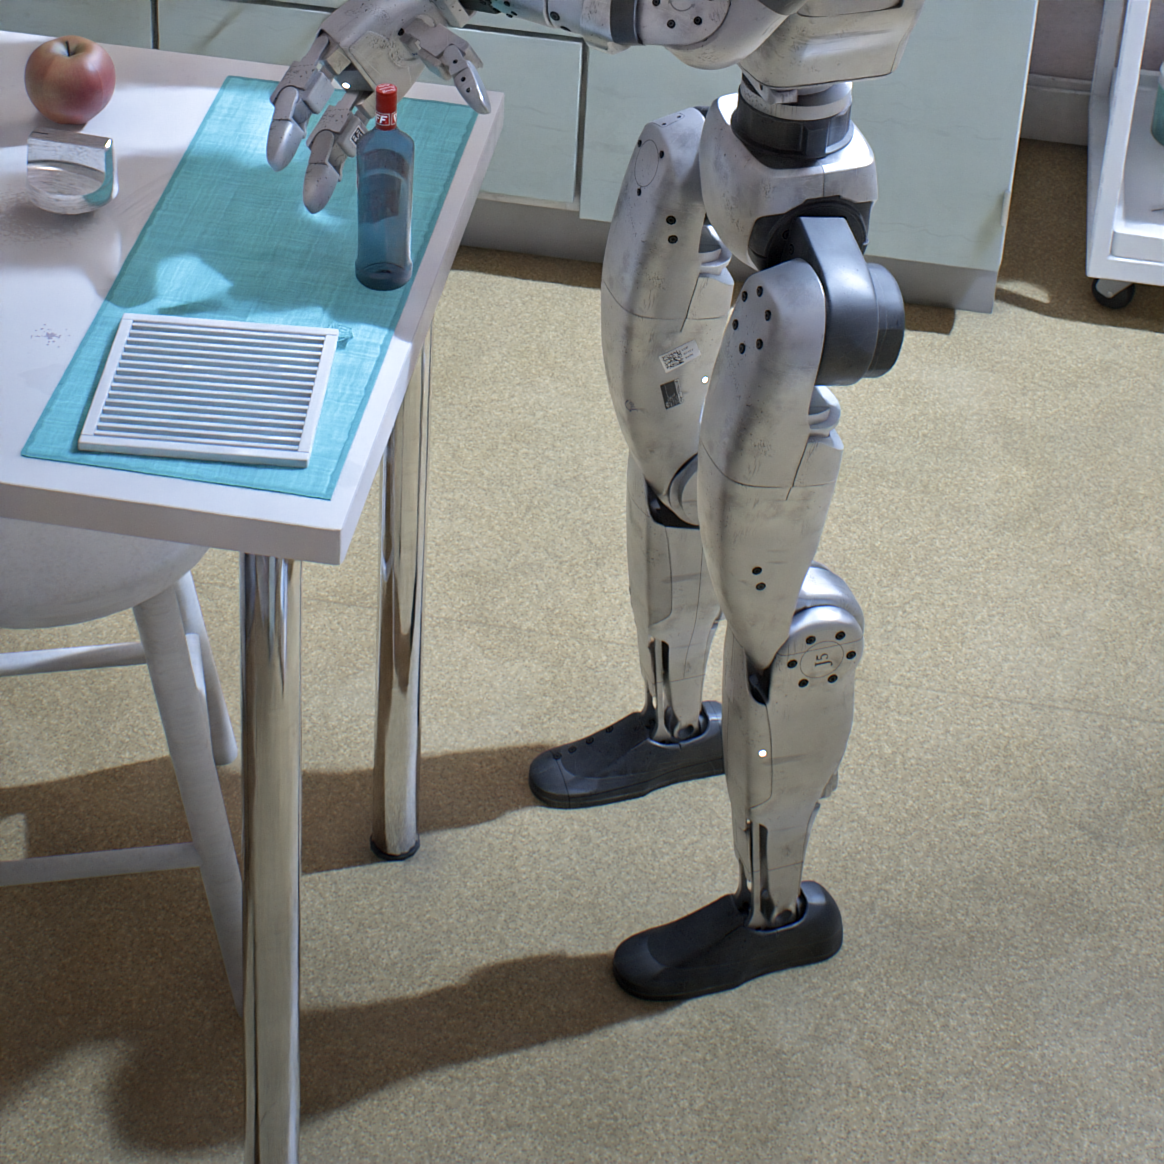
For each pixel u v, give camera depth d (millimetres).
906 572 2989
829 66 2162
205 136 2223
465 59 2027
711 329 2441
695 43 1976
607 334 2459
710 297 2419
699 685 2667
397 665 2495
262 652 1927
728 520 2242
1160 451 3191
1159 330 3398
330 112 2077
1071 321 3406
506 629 2883
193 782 2348
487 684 2811
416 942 2519
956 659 2874
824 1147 2347
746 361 2192
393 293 2048
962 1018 2472
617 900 2572
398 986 2474
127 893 2553
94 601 2225
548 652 2856
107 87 2207
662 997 2470
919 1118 2377
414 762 2557
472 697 2794
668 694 2670
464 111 2274
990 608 2945
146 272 2055
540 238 3466
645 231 2381
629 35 1984
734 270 3442
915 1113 2381
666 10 1979
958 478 3132
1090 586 2983
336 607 2901
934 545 3030
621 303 2418
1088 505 3101
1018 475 3141
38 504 1847
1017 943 2549
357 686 2801
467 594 2927
